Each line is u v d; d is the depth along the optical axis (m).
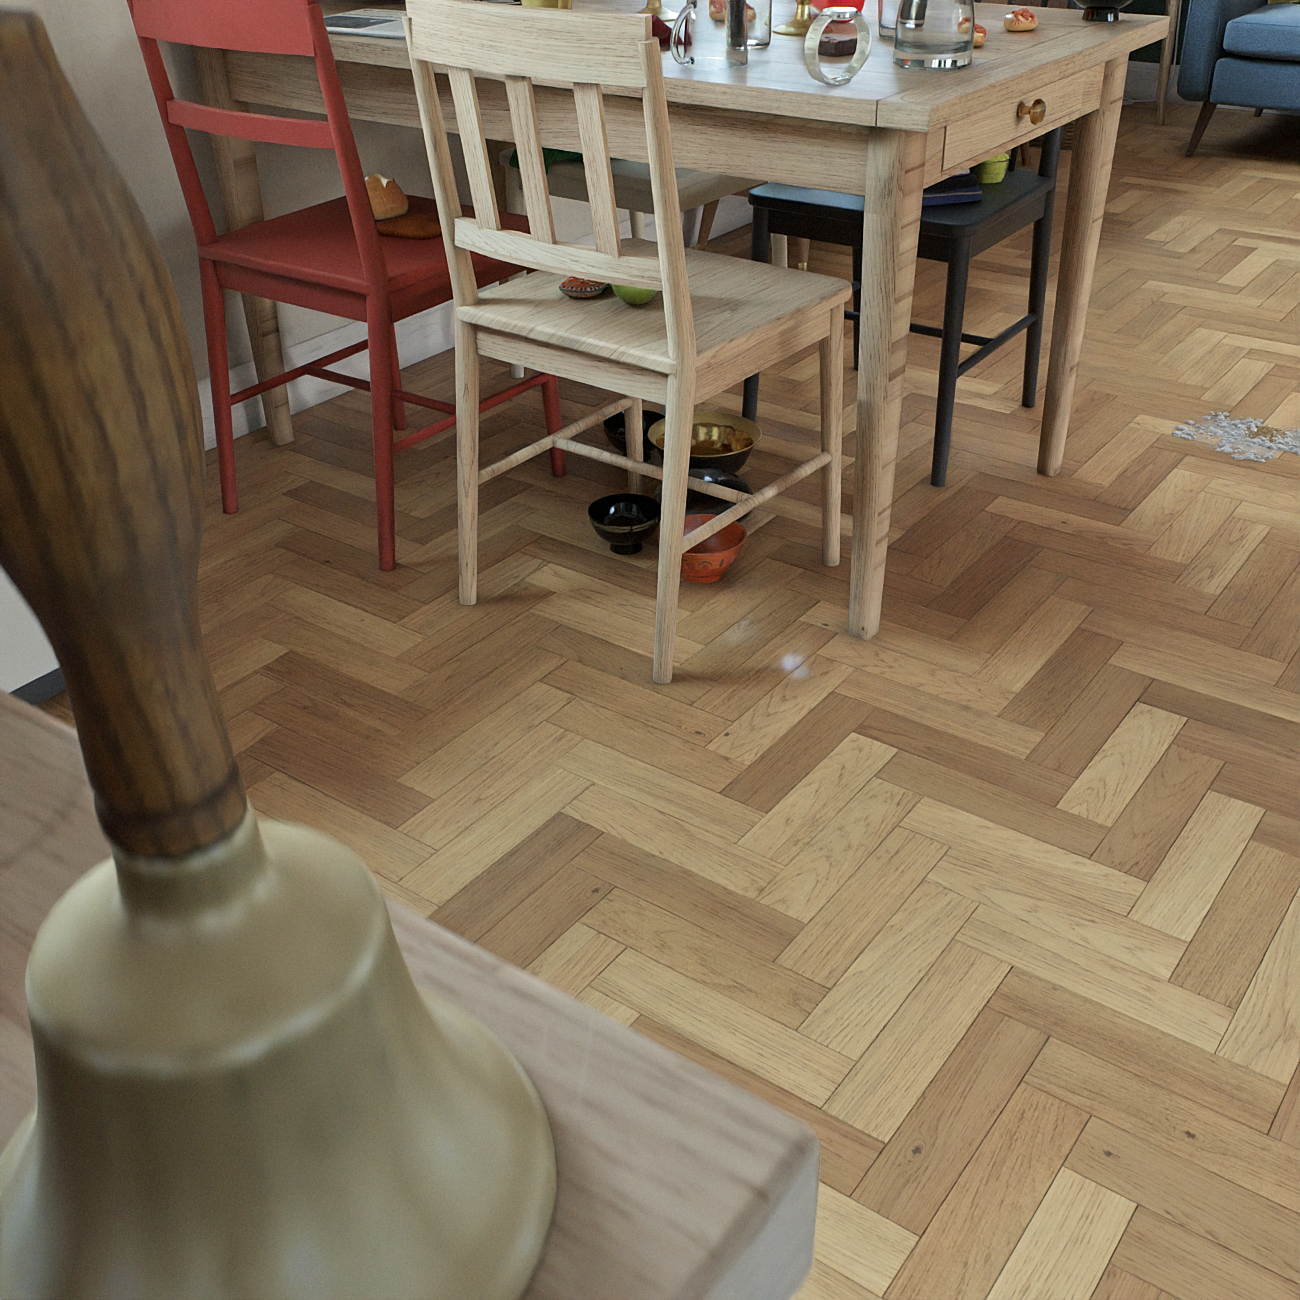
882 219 1.748
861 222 2.360
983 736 1.853
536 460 2.626
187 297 2.570
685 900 1.593
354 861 0.188
